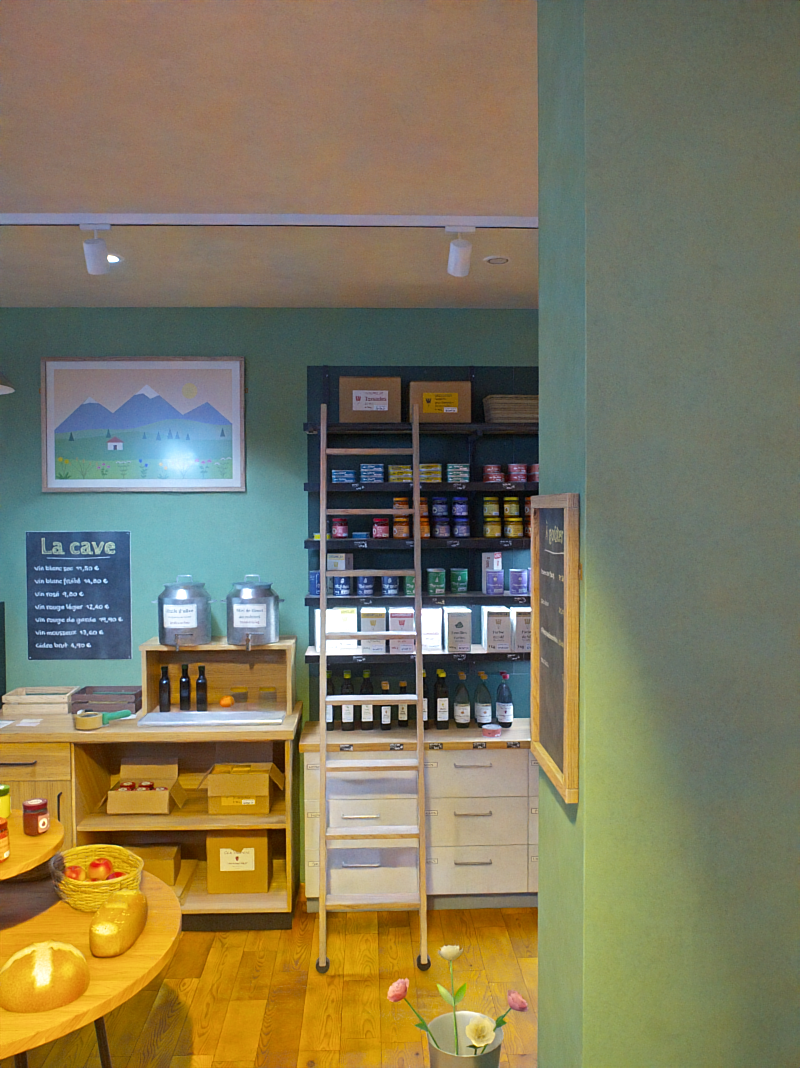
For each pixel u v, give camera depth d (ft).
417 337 14.142
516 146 7.799
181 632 12.989
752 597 4.279
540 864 5.358
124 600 14.038
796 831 4.321
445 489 13.286
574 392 4.430
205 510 14.070
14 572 13.965
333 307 14.060
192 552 14.079
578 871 4.385
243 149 7.835
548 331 5.051
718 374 4.243
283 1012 10.550
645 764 4.278
